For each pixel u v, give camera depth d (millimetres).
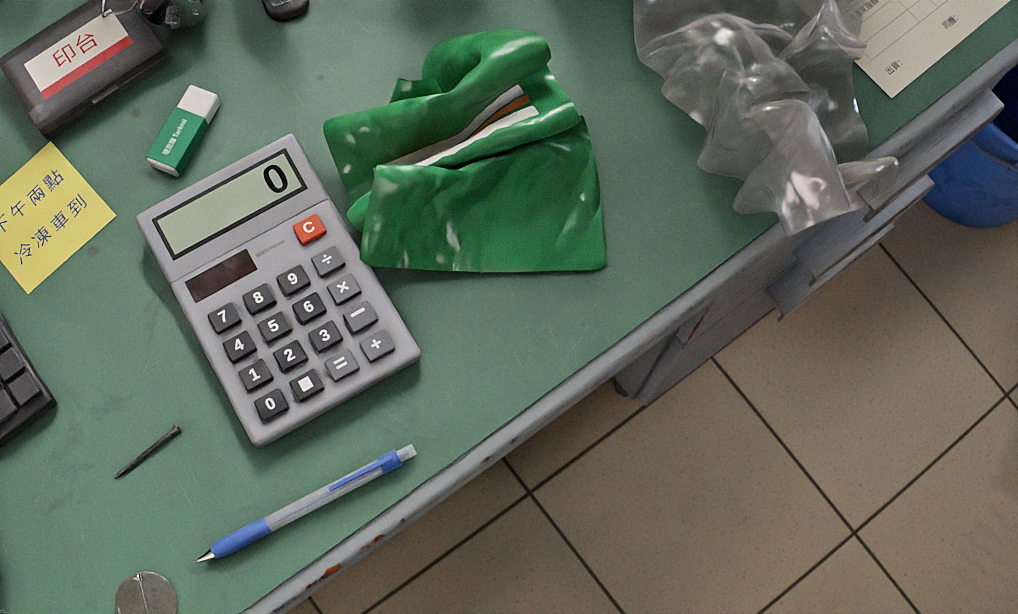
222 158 690
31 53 694
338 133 660
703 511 1353
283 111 701
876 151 702
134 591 599
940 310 1445
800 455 1378
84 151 690
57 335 650
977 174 1325
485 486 1359
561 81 712
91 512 615
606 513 1351
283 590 606
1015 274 1464
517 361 650
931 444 1384
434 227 656
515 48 634
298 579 608
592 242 668
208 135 695
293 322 639
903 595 1319
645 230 679
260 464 627
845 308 1444
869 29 730
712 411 1395
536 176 672
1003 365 1420
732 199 687
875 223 963
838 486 1365
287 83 708
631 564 1330
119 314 655
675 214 682
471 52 662
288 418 620
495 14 728
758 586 1323
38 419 632
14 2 728
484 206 665
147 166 687
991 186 1330
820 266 948
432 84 668
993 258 1471
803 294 1058
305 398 621
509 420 639
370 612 1306
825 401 1401
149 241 647
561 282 667
